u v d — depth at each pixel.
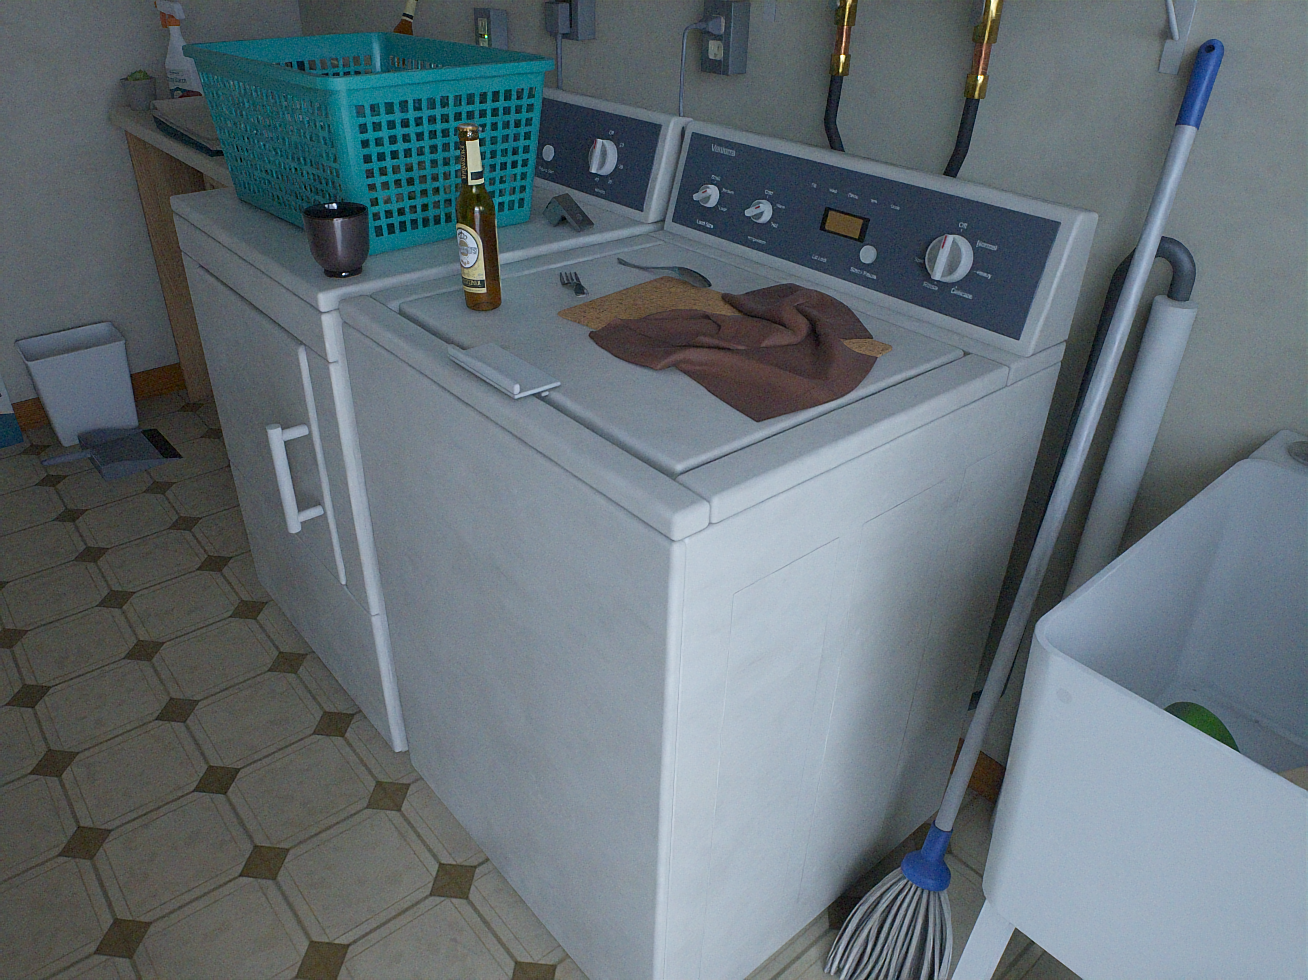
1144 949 0.782
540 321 1.183
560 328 1.164
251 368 1.597
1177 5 1.054
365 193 1.340
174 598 2.129
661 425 0.946
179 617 2.072
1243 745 1.081
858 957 1.357
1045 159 1.241
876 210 1.264
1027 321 1.128
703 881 1.131
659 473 0.865
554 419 0.952
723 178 1.456
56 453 2.687
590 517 0.911
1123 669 0.992
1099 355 1.197
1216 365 1.159
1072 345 1.299
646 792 1.011
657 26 1.707
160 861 1.529
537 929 1.452
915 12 1.313
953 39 1.284
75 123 2.566
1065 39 1.169
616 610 0.931
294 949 1.406
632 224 1.585
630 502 0.848
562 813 1.213
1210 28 1.041
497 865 1.497
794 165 1.356
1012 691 1.579
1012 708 1.591
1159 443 1.248
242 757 1.731
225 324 1.636
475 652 1.261
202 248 1.620
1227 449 1.182
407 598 1.403
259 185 1.566
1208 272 1.131
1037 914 0.870
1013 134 1.264
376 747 1.766
